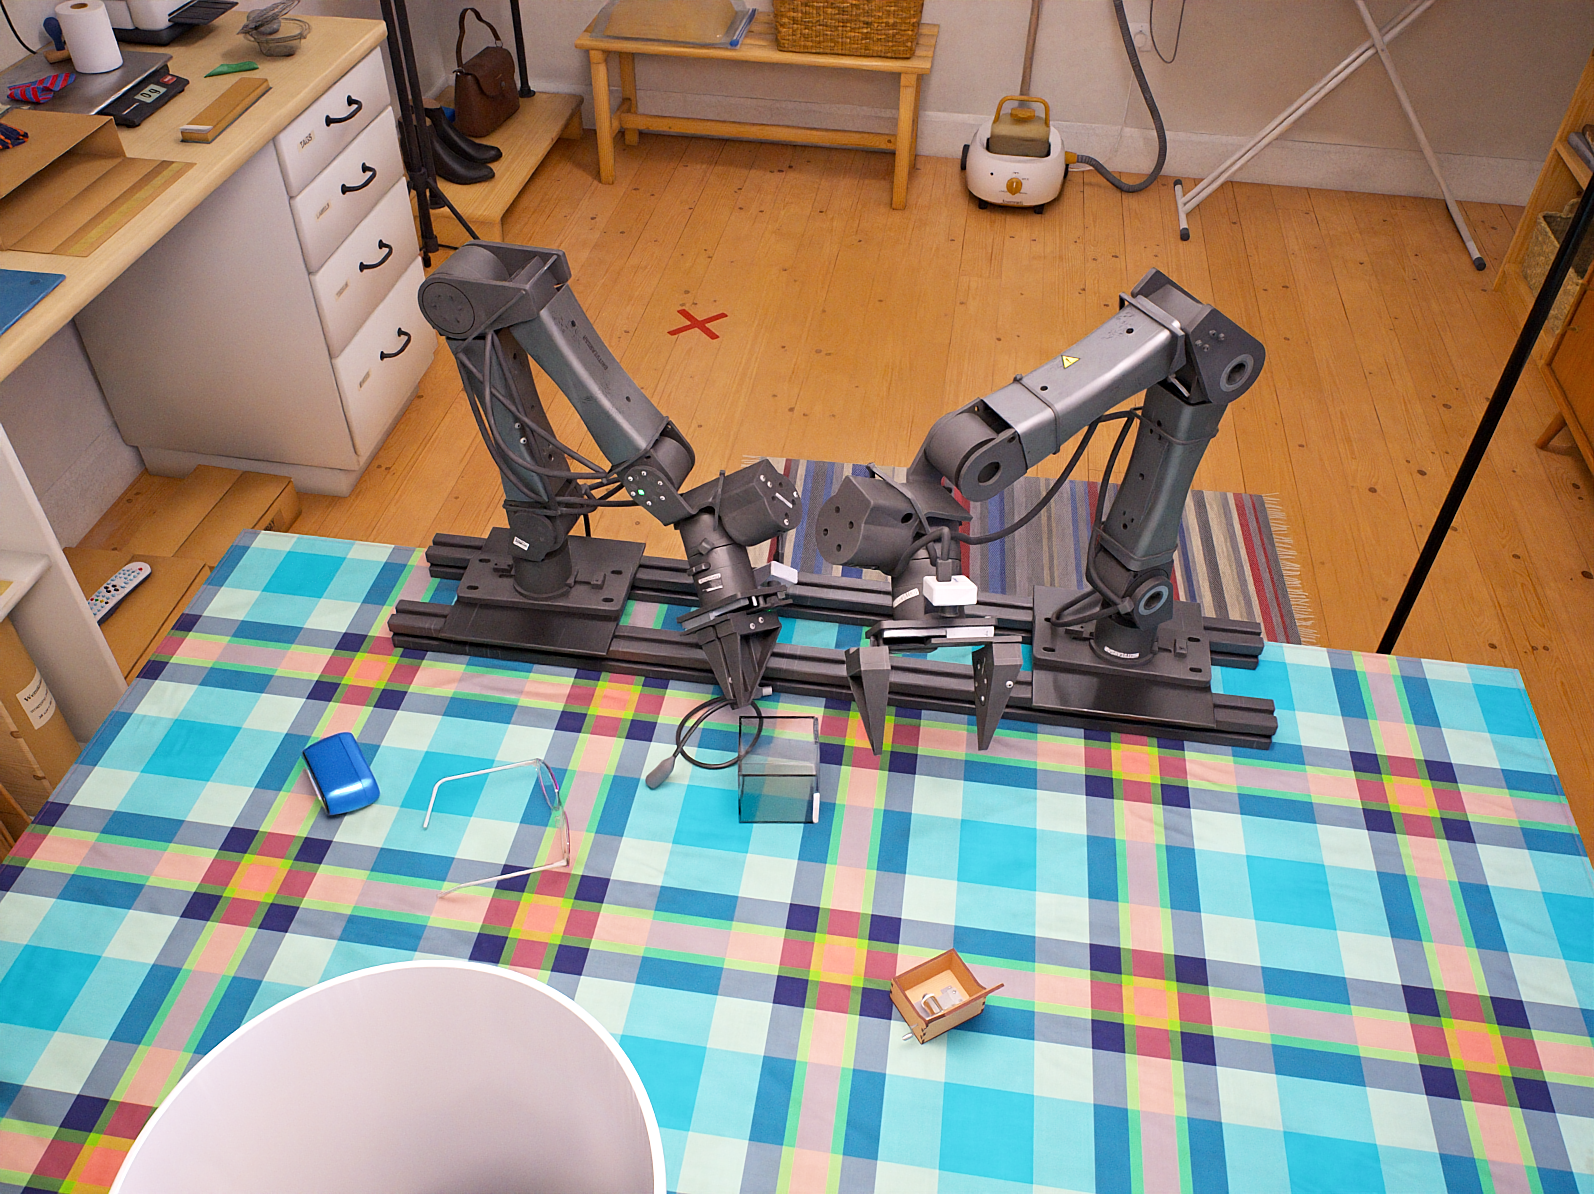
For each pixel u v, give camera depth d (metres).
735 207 3.929
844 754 1.352
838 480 2.921
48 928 1.184
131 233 1.909
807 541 2.762
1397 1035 1.123
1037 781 1.329
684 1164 1.033
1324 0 3.737
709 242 3.760
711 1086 1.081
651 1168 0.704
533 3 4.117
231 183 2.353
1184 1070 1.097
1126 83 3.986
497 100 3.969
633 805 1.299
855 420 3.102
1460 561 2.746
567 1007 0.741
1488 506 2.888
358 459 2.777
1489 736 1.382
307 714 1.384
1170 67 3.933
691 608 1.515
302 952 1.170
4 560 1.841
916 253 3.727
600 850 1.258
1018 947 1.184
